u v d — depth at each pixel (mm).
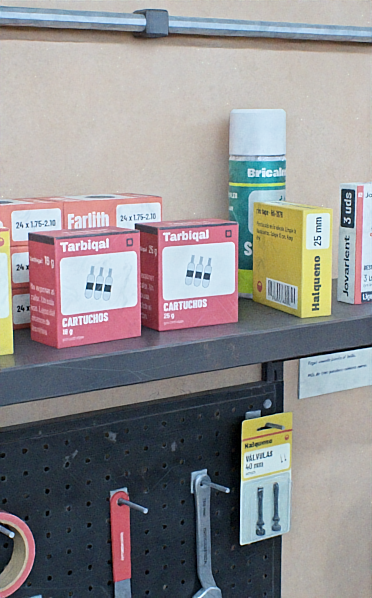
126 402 1198
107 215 1057
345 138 1325
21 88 1072
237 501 1288
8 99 1065
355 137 1334
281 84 1256
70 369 898
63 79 1096
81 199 1058
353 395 1397
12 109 1069
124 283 968
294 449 1352
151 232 1004
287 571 1376
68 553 1183
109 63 1124
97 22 1075
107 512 1183
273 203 1129
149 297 1019
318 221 1061
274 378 1306
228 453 1269
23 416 1127
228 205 1238
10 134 1072
